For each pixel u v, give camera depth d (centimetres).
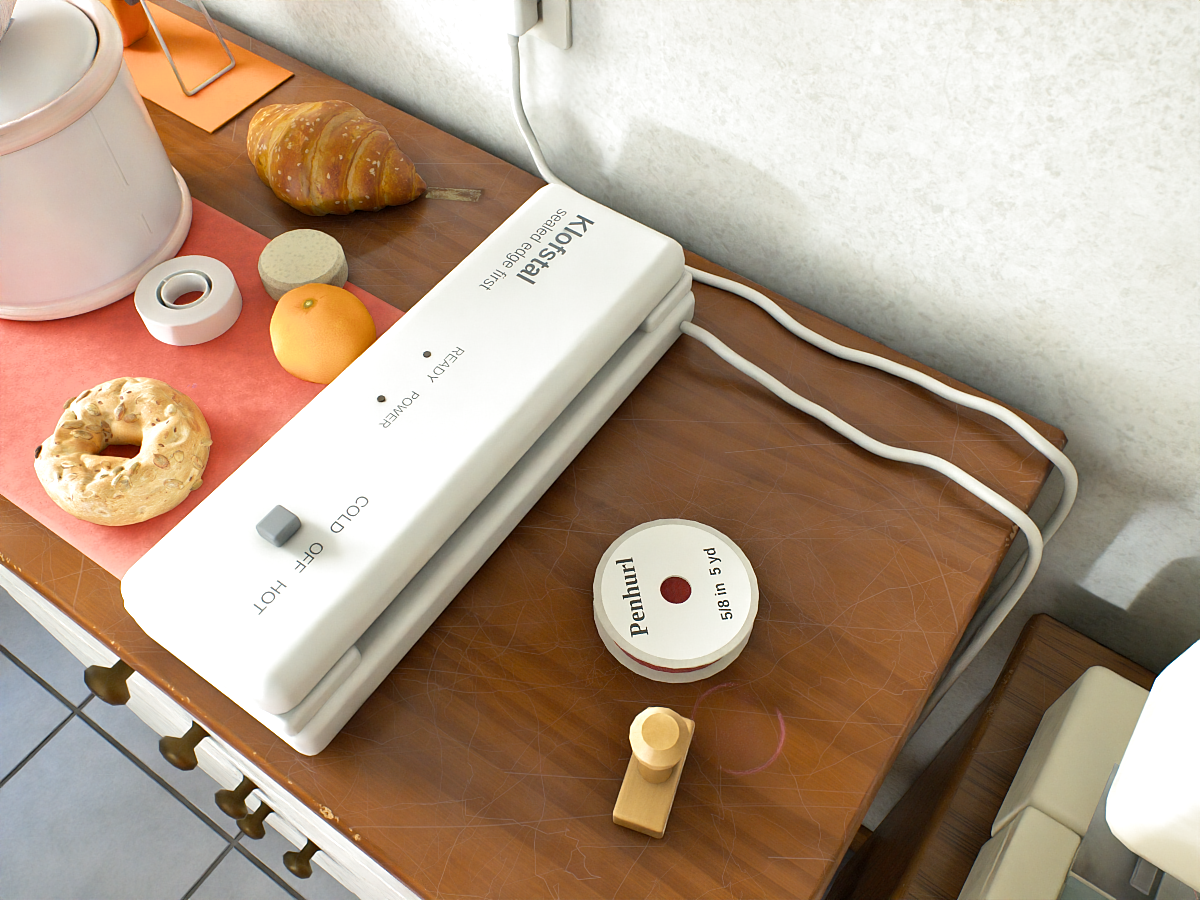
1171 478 61.2
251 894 130.1
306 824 81.3
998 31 48.6
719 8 56.8
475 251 58.8
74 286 63.3
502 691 51.1
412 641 51.0
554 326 55.4
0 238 59.1
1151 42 45.1
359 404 52.4
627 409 61.0
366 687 49.1
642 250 58.7
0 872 131.7
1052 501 68.4
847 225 62.2
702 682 51.4
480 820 47.6
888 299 64.4
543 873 46.3
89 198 60.0
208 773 128.1
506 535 54.7
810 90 57.0
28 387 61.8
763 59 57.5
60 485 54.7
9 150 54.9
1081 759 56.9
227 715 50.4
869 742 49.7
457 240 68.9
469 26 69.6
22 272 61.4
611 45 63.3
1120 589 70.5
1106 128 48.9
